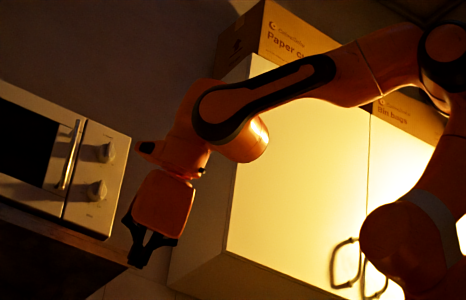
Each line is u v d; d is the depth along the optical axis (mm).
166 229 1540
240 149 1509
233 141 1474
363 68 1461
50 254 1845
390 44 1458
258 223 2160
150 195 1531
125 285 2218
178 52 2666
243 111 1440
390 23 3346
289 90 1440
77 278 1934
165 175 1544
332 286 2211
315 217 2278
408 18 3415
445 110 1482
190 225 2307
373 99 1502
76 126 1818
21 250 1845
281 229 2194
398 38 1459
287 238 2193
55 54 2405
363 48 1470
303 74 1446
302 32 2575
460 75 1355
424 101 3261
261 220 2170
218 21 2821
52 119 1844
